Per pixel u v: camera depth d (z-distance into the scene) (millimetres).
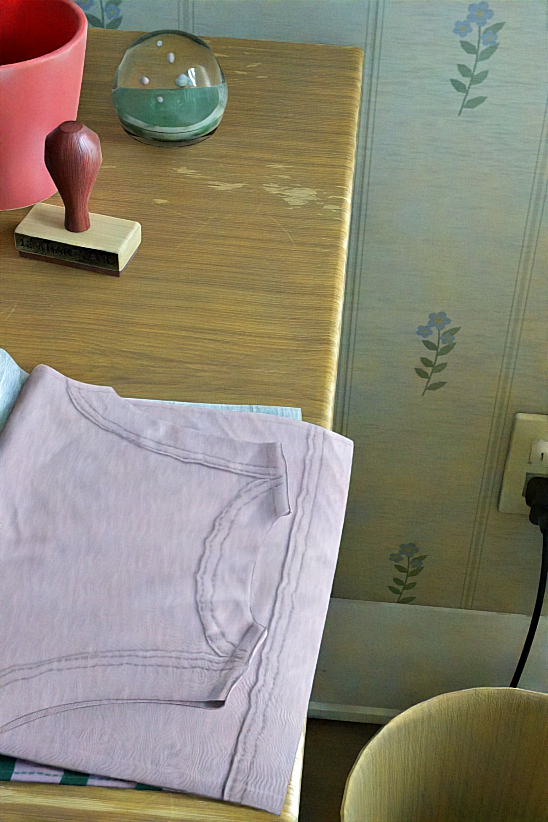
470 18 1020
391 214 1128
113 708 560
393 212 1127
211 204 844
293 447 682
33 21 840
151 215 833
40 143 803
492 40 1029
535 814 1219
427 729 1154
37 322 754
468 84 1052
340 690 1481
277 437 684
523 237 1131
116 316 760
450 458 1284
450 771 1197
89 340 745
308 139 902
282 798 538
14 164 804
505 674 1443
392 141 1087
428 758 1176
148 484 648
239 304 772
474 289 1166
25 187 820
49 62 770
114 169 869
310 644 597
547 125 1068
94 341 744
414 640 1422
